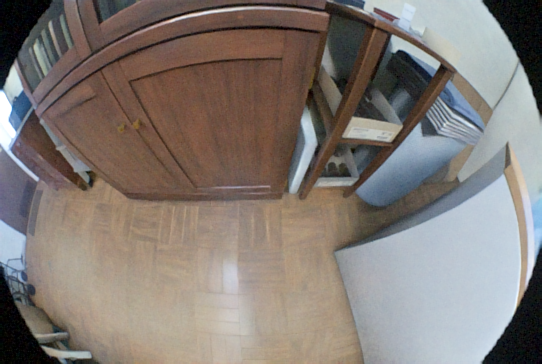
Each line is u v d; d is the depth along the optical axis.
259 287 0.668
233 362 0.476
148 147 0.452
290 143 0.484
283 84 0.312
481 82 0.313
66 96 0.194
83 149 0.401
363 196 0.854
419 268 0.263
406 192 0.684
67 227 0.670
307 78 0.298
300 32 0.212
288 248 0.755
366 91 0.507
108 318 0.466
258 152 0.527
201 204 0.839
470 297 0.097
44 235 0.563
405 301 0.292
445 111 0.274
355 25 0.387
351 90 0.310
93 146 0.402
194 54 0.236
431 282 0.218
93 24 0.094
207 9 0.176
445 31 0.230
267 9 0.171
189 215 0.809
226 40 0.222
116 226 0.742
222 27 0.194
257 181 0.697
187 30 0.186
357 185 0.739
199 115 0.379
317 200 0.868
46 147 0.400
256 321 0.592
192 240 0.752
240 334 0.558
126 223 0.758
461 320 0.092
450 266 0.174
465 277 0.129
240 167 0.599
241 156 0.541
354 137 0.463
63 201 0.758
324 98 0.552
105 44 0.150
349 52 0.496
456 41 0.232
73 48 0.106
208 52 0.238
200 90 0.316
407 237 0.308
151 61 0.226
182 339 0.511
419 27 0.291
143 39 0.175
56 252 0.546
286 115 0.389
